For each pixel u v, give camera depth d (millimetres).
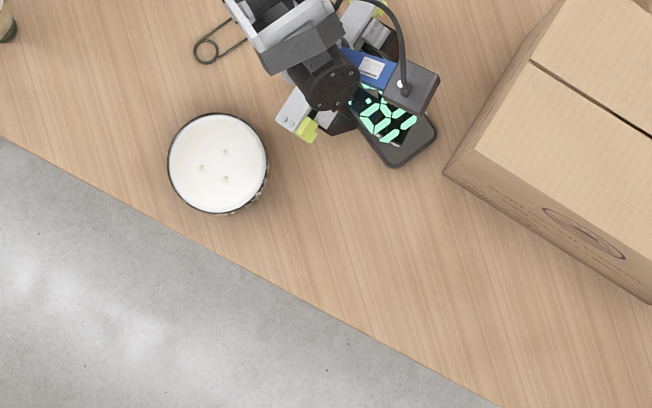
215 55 1534
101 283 2402
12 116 1537
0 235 2406
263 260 1530
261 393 2393
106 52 1540
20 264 2403
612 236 1204
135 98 1538
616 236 1204
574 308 1527
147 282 2402
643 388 1523
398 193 1533
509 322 1527
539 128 1208
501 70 1539
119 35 1541
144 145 1536
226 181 1457
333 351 2397
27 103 1538
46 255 2404
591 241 1323
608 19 1212
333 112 1375
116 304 2400
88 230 2406
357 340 2397
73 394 2393
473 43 1541
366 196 1533
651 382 1524
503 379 1524
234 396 2393
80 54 1540
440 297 1528
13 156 2412
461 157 1312
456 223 1532
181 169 1458
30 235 2406
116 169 1534
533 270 1529
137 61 1540
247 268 1530
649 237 1204
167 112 1537
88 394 2393
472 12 1542
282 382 2394
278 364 2396
